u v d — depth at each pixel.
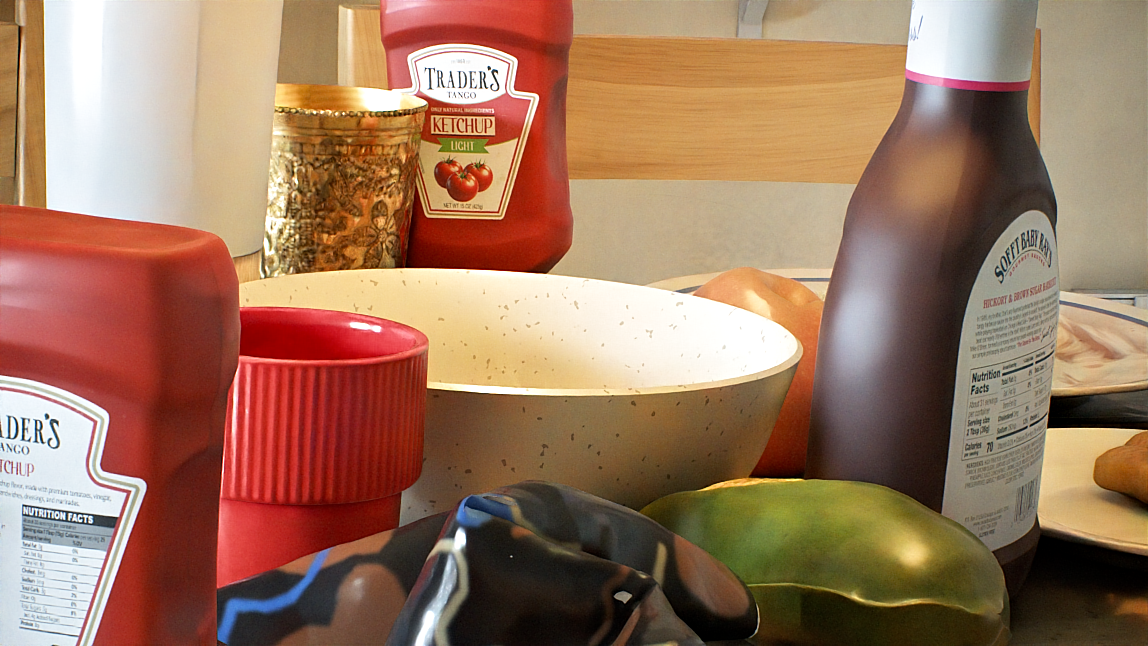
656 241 3.159
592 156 1.756
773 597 1.011
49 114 1.213
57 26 1.198
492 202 1.438
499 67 1.425
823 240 3.208
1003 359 1.080
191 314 0.763
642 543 0.946
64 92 1.200
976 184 1.064
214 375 0.773
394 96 1.443
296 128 1.374
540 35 1.418
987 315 1.068
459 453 1.067
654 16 3.108
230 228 1.212
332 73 3.031
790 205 3.190
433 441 1.066
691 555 0.958
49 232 0.782
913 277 1.056
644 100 1.760
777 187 3.182
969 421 1.071
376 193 1.389
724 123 1.777
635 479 1.085
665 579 0.949
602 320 1.253
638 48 1.752
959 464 1.072
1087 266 3.296
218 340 0.772
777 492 1.035
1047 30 3.227
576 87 1.744
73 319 0.759
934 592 0.978
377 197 1.390
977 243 1.062
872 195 1.071
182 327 0.761
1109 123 3.268
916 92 1.081
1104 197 3.285
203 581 0.797
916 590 0.978
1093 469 1.301
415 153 1.406
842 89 1.788
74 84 1.195
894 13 3.177
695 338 1.229
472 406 1.058
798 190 3.189
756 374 1.104
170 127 1.190
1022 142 1.081
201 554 0.794
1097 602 1.148
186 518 0.784
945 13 1.068
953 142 1.071
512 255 1.440
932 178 1.065
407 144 1.396
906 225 1.059
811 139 1.791
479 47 1.424
